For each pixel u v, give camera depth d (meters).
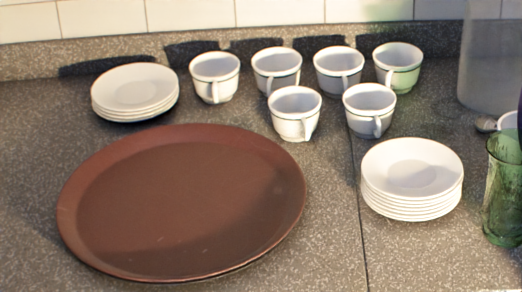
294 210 1.463
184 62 1.758
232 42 1.743
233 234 1.439
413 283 1.397
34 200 1.500
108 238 1.427
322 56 1.706
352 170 1.571
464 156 1.604
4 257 1.408
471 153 1.611
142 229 1.442
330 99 1.706
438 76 1.768
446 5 1.750
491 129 1.640
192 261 1.397
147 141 1.582
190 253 1.409
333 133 1.637
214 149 1.582
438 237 1.466
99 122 1.646
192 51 1.745
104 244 1.418
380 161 1.504
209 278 1.359
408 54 1.733
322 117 1.668
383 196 1.447
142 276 1.363
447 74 1.773
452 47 1.799
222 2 1.698
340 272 1.408
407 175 1.491
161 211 1.472
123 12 1.686
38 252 1.418
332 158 1.590
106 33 1.709
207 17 1.714
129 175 1.531
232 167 1.550
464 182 1.558
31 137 1.615
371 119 1.587
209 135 1.596
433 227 1.481
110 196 1.494
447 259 1.433
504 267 1.426
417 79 1.720
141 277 1.349
